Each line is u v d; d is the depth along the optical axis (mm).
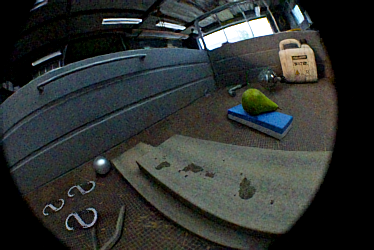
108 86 344
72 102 263
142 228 81
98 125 319
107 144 335
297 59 252
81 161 268
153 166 142
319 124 71
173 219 76
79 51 1596
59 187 153
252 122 204
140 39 4370
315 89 161
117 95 366
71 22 1622
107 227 78
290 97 235
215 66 805
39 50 1395
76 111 272
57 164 207
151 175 129
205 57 770
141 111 427
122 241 59
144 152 229
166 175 119
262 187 56
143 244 57
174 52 553
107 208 114
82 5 1289
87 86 297
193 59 662
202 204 69
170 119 464
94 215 90
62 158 224
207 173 102
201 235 51
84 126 290
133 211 110
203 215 69
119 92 370
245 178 75
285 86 344
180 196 86
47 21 854
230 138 211
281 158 68
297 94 223
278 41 371
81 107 283
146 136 369
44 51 1751
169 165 136
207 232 52
